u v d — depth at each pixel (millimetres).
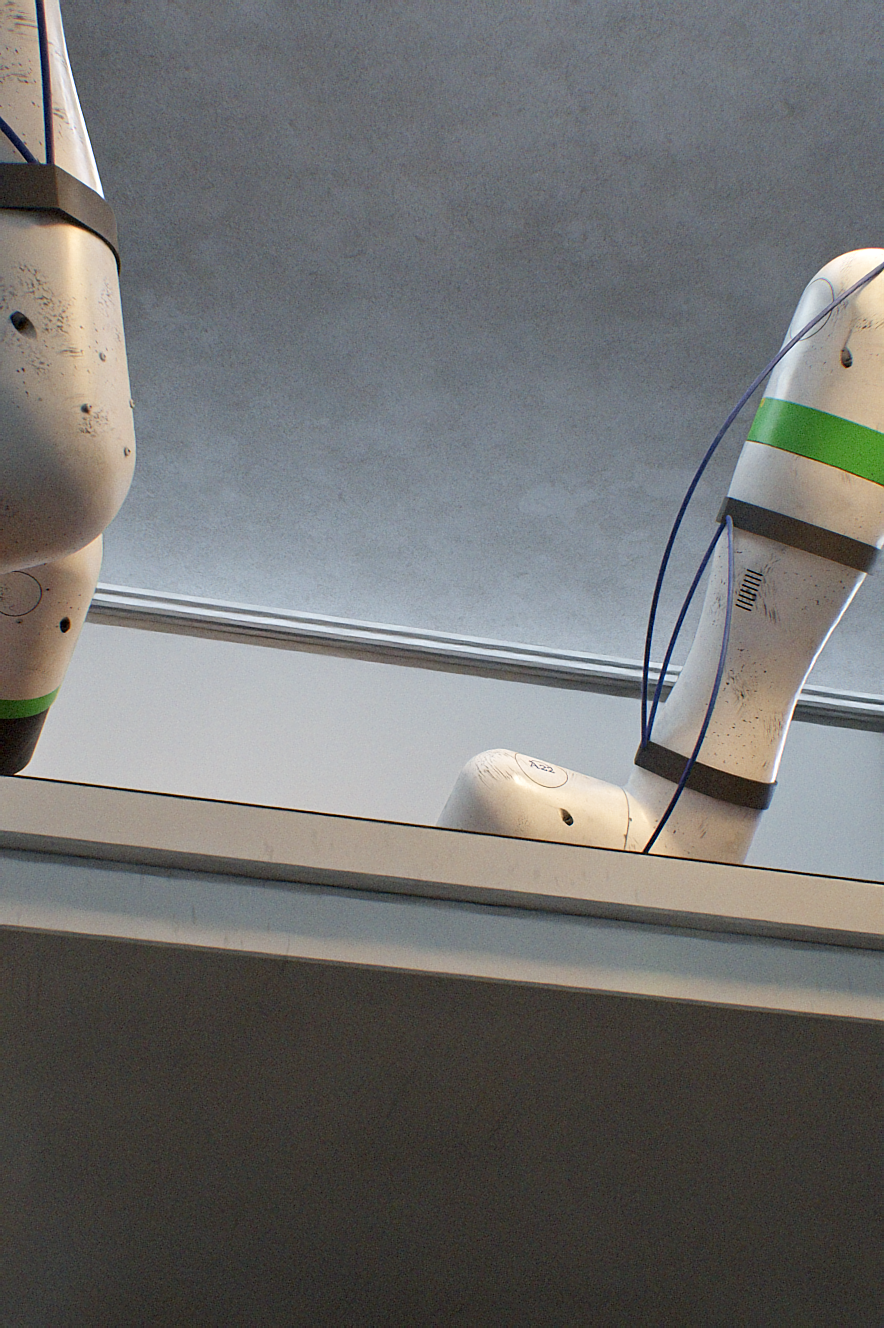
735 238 2609
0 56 825
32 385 779
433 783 2294
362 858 717
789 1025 744
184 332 2778
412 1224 1078
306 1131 950
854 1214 1053
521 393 2882
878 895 764
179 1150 976
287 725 2293
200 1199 1044
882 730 2512
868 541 1297
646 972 729
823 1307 1217
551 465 3025
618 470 3034
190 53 2358
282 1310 1239
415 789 2283
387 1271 1159
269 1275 1170
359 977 710
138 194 2554
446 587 3309
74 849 697
